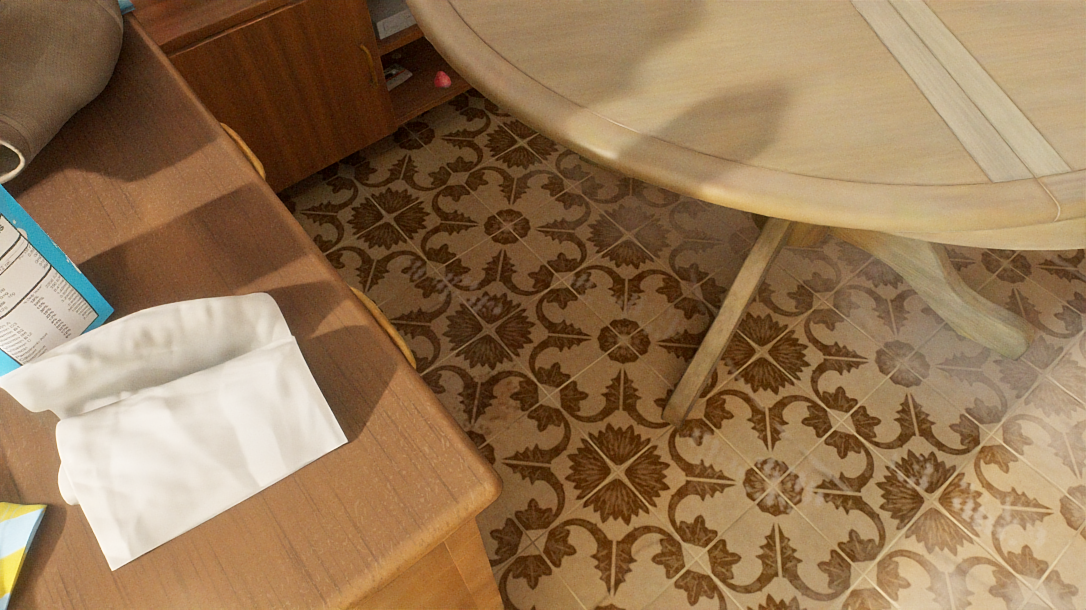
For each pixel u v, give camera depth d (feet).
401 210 5.329
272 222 1.300
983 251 5.060
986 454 4.168
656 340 4.647
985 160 2.081
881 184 2.030
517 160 5.630
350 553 0.954
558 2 2.565
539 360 4.567
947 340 4.629
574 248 5.103
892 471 4.114
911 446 4.203
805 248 5.087
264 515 0.985
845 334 4.663
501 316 4.766
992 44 2.408
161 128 1.452
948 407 4.349
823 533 3.910
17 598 0.921
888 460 4.153
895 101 2.236
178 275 1.230
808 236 4.597
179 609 0.913
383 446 1.043
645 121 2.188
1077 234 2.275
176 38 3.814
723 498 4.031
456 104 6.029
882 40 2.423
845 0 2.563
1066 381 4.445
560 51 2.396
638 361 4.557
